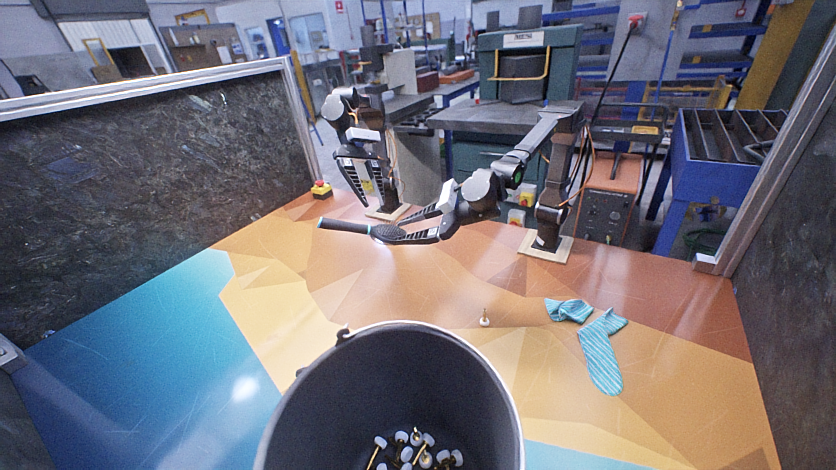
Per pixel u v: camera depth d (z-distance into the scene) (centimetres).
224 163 121.7
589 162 334.0
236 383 72.3
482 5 825.8
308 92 607.1
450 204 63.3
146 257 106.7
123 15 1277.8
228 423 64.7
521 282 90.6
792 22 229.6
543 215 95.3
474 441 51.8
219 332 85.8
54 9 1113.4
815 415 46.1
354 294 93.2
